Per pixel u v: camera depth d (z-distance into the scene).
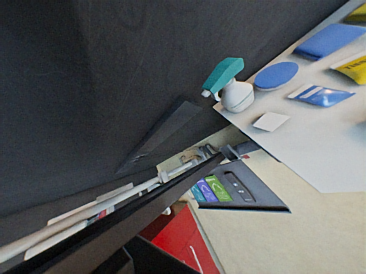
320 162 0.216
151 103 0.255
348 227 0.590
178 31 0.139
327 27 0.204
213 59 0.205
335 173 0.203
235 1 0.134
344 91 0.192
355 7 0.193
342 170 0.197
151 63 0.165
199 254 1.062
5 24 0.087
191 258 1.003
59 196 0.972
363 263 0.554
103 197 0.542
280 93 0.266
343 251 0.598
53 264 0.100
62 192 0.851
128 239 0.138
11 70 0.112
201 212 1.351
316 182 0.219
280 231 0.795
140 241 0.161
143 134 0.410
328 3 0.191
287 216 0.771
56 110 0.175
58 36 0.104
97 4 0.095
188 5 0.120
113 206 1.275
